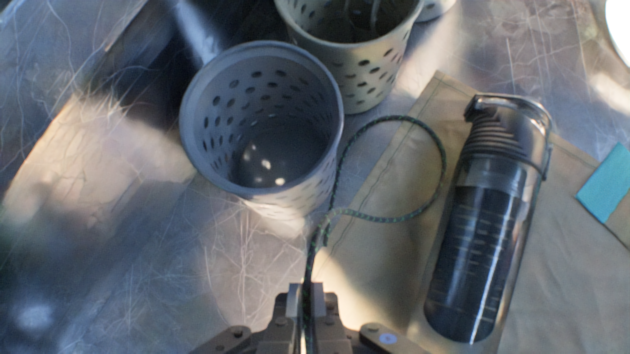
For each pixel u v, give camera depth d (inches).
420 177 17.08
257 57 13.18
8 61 8.77
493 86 17.74
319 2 16.64
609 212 16.16
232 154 16.94
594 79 17.52
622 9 17.50
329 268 16.54
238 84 14.16
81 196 12.34
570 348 15.27
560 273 15.91
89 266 14.58
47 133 10.00
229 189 11.89
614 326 15.28
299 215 16.53
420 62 18.20
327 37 17.85
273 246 16.91
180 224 17.36
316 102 14.99
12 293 11.58
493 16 18.45
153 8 10.87
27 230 11.02
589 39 17.94
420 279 16.22
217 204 17.44
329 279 16.45
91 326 16.70
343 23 17.08
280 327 7.78
